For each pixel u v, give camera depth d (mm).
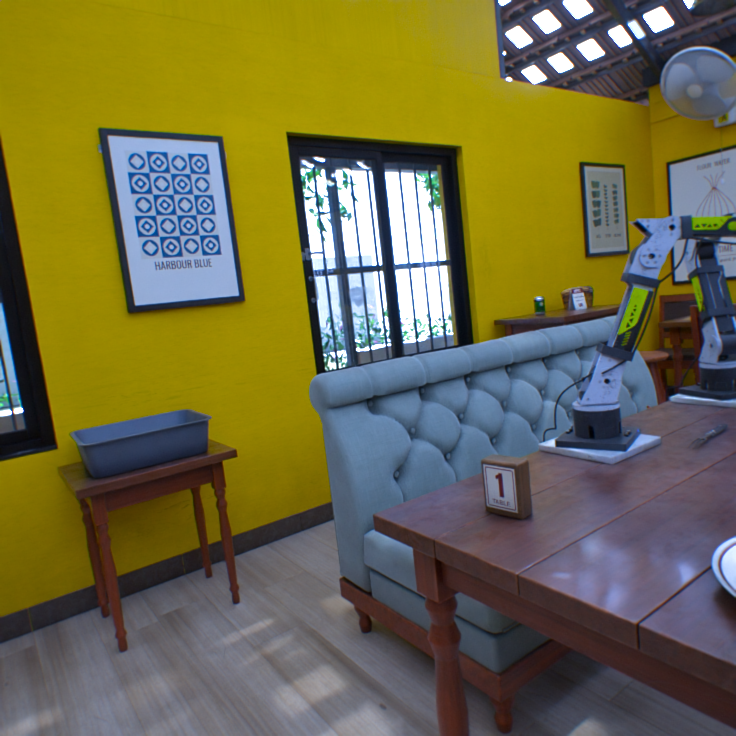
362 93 2999
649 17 4070
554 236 3959
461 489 1067
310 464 2889
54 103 2185
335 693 1652
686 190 4461
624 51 4419
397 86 3130
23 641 2134
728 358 1520
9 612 2153
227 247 2578
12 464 2143
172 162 2426
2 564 2135
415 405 1982
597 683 1570
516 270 3742
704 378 1510
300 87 2788
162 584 2466
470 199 3479
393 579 1668
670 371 4814
